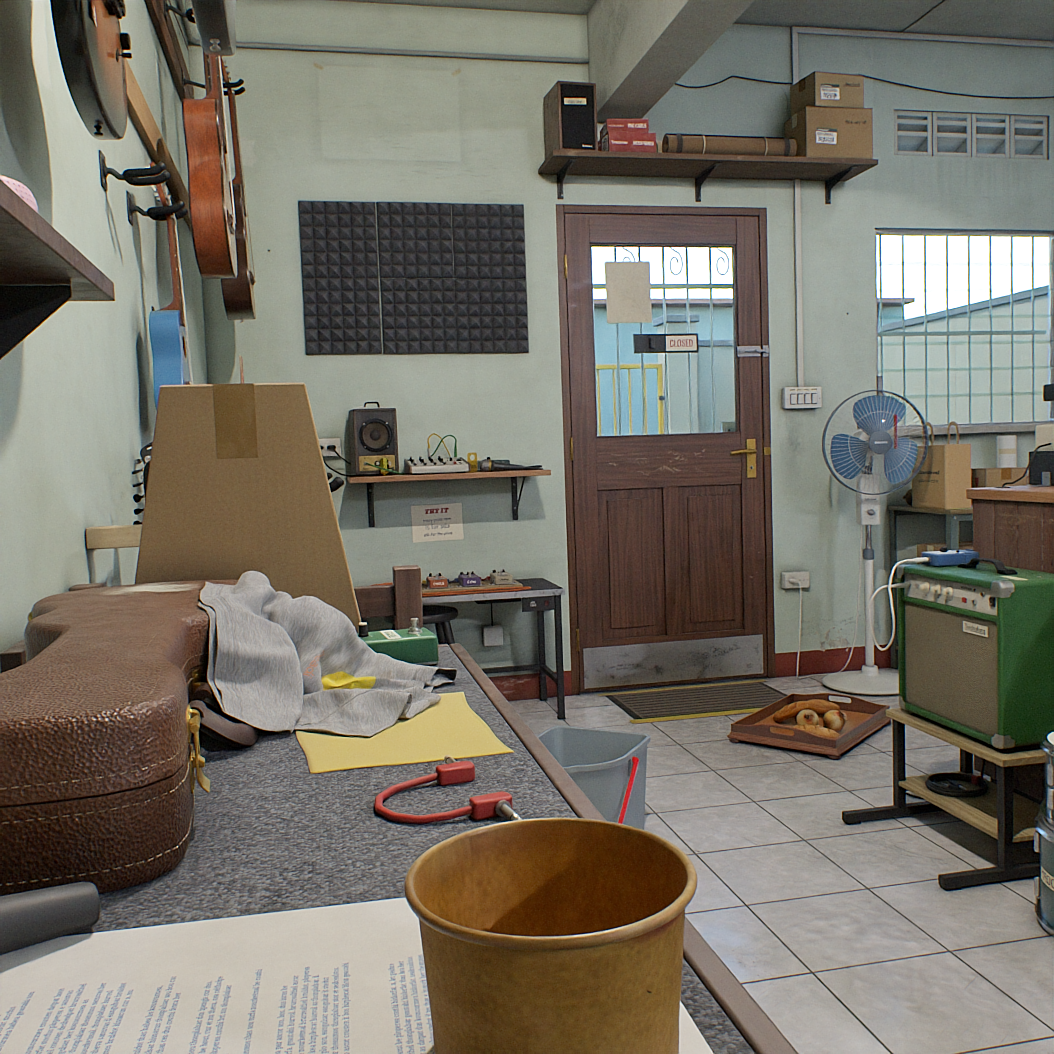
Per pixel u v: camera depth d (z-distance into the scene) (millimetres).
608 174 4149
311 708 924
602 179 4168
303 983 453
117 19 1480
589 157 3902
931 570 2559
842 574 4510
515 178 4092
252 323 3910
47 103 1580
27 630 899
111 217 2070
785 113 4320
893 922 2150
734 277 4327
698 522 4358
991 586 2321
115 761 553
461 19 4008
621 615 4310
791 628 4473
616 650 4307
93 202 1896
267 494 1218
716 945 2078
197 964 474
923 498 4292
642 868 426
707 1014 417
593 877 440
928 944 2050
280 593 1039
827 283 4409
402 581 1636
